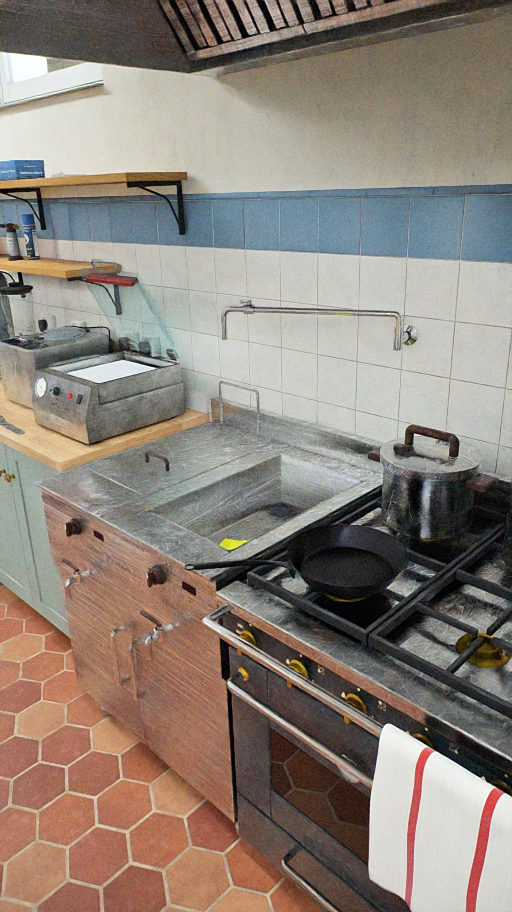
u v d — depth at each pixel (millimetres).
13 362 2545
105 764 2086
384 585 1329
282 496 2120
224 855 1790
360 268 1826
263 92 1892
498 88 1447
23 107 2785
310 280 1962
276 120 1888
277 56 1725
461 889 1010
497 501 1668
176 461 2039
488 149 1499
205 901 1674
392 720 1167
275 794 1515
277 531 1609
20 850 1822
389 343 1830
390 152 1669
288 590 1373
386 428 1921
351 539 1525
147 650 1588
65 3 1636
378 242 1763
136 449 2153
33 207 2951
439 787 988
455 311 1665
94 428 2165
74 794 1987
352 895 1412
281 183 1940
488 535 1559
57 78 2796
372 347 1874
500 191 1499
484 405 1681
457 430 1757
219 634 1314
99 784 2017
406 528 1557
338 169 1791
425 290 1706
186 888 1707
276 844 1576
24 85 2985
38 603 2634
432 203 1625
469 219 1571
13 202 3056
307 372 2076
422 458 1524
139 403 2272
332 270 1895
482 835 955
